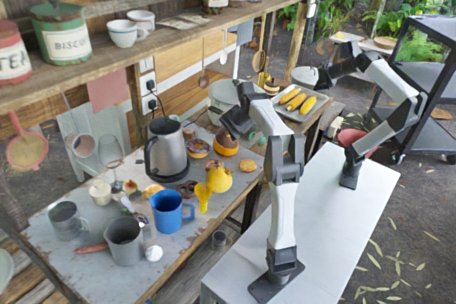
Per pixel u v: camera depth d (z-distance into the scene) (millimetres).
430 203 2282
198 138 1353
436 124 2806
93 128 1739
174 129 1100
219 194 1163
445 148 2516
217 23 1095
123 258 884
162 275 899
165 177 1187
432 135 2658
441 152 2501
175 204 1050
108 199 1088
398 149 2538
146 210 1084
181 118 2040
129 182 1137
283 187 802
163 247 971
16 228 965
